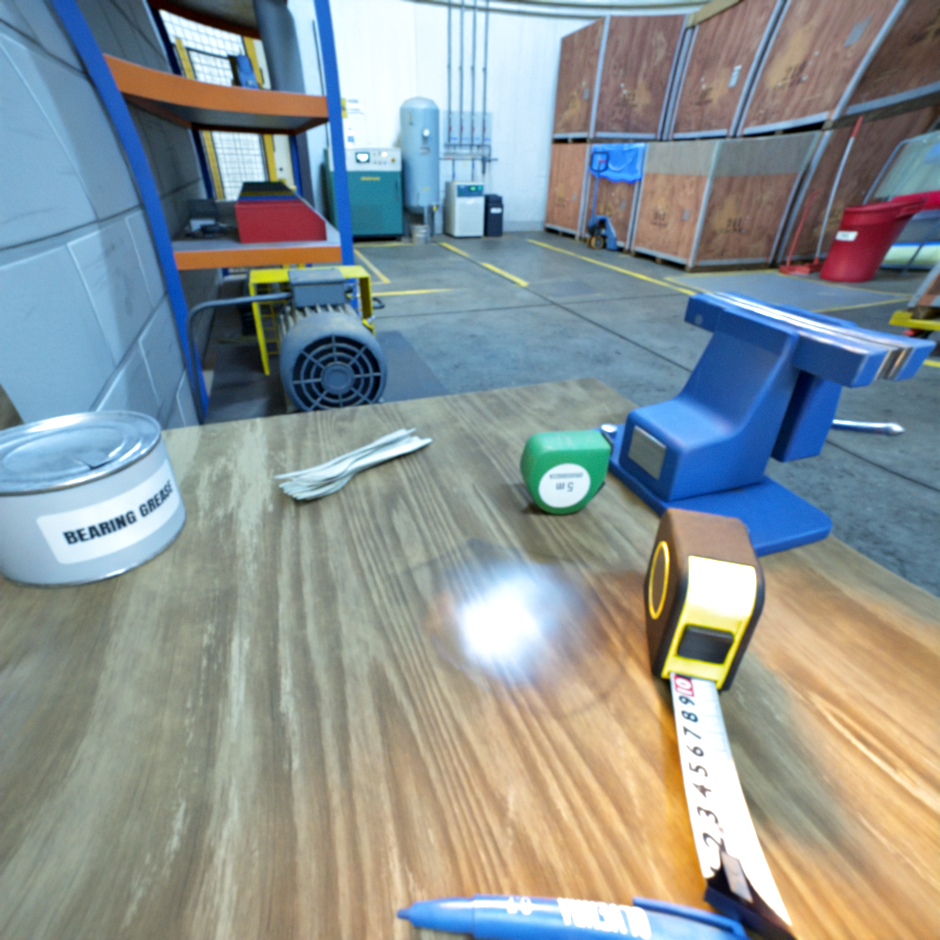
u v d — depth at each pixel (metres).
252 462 0.535
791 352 0.417
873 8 5.701
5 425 0.516
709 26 7.149
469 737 0.287
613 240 7.371
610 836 0.246
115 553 0.382
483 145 8.361
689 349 3.708
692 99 7.415
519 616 0.362
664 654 0.305
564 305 4.752
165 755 0.276
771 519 0.441
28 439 0.403
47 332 0.676
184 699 0.303
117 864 0.244
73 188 0.889
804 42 6.141
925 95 6.085
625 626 0.356
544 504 0.451
